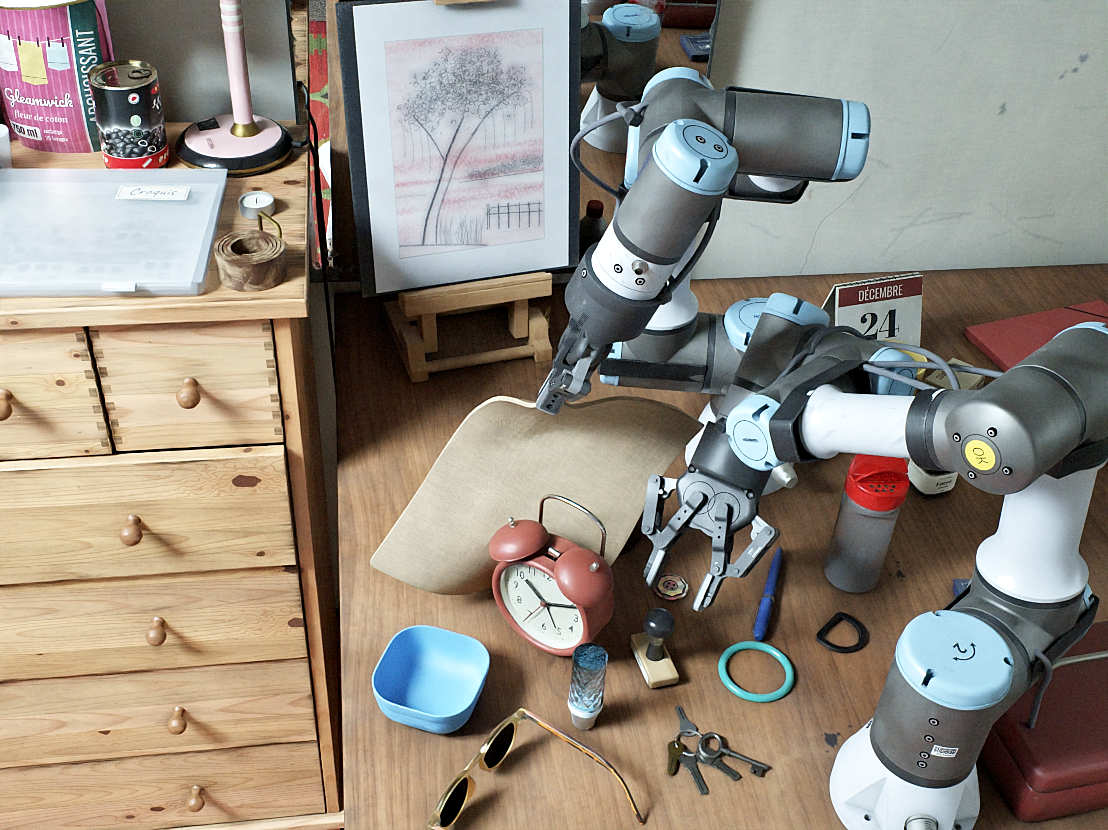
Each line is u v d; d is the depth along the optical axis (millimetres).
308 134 1518
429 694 1178
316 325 1757
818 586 1321
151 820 1762
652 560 1203
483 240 1534
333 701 1809
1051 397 884
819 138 976
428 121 1437
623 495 1256
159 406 1309
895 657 1010
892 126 1689
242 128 1441
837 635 1268
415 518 1193
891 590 1321
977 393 899
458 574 1229
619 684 1205
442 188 1483
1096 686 1139
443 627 1251
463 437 1200
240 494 1384
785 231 1772
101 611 1479
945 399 922
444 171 1473
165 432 1332
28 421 1292
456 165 1475
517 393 1557
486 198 1508
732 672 1224
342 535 1346
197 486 1367
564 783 1115
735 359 1337
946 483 1425
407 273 1521
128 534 1355
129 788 1710
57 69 1385
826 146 977
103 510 1370
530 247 1560
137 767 1683
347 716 1160
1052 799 1083
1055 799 1084
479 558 1224
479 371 1589
